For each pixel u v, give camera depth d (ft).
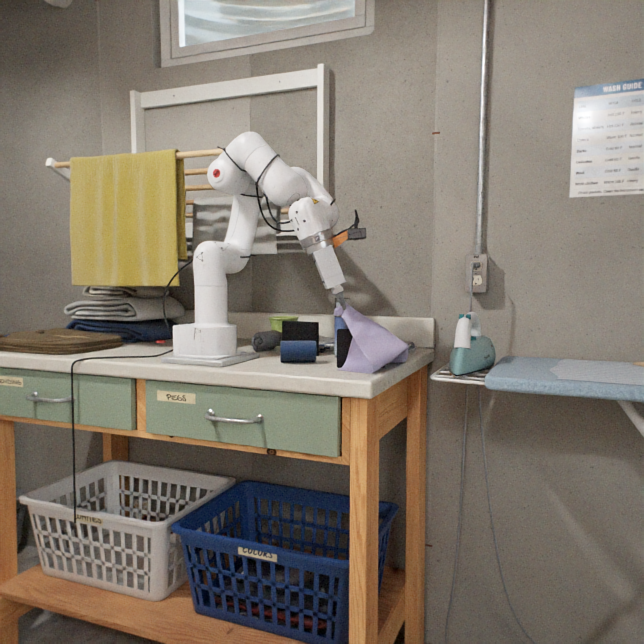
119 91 6.921
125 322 6.375
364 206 5.862
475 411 5.580
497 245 5.397
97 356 5.028
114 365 4.716
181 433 4.557
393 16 5.623
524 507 5.470
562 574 5.386
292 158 6.129
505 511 5.540
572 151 5.103
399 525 5.956
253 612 5.010
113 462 6.824
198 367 4.443
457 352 4.479
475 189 5.438
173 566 5.428
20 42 7.445
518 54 5.222
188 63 6.533
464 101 5.423
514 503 5.502
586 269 5.127
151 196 5.127
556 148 5.154
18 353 5.211
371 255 5.869
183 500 6.459
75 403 4.956
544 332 5.294
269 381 4.179
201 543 4.985
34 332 5.552
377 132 5.759
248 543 4.755
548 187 5.199
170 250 5.086
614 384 3.844
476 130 5.400
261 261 6.356
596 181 5.048
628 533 5.152
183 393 4.521
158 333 6.160
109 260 5.363
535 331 5.322
